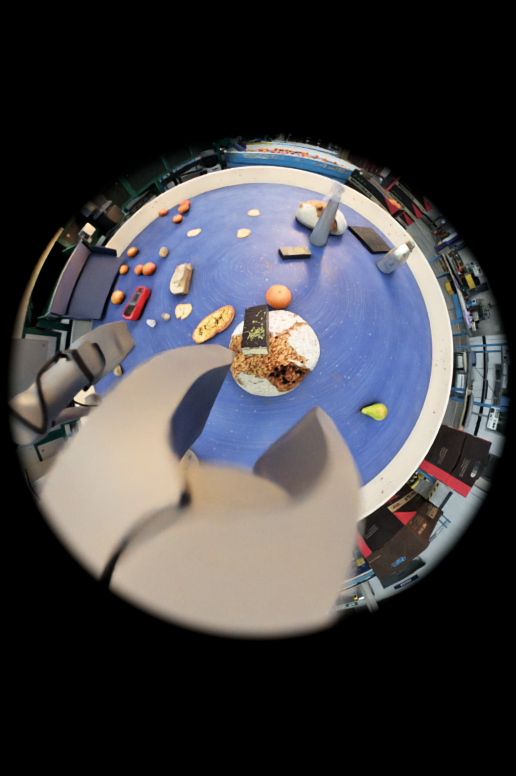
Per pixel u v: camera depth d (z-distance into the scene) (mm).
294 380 275
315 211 203
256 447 378
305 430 68
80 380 89
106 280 261
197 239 306
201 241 308
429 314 295
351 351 344
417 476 525
